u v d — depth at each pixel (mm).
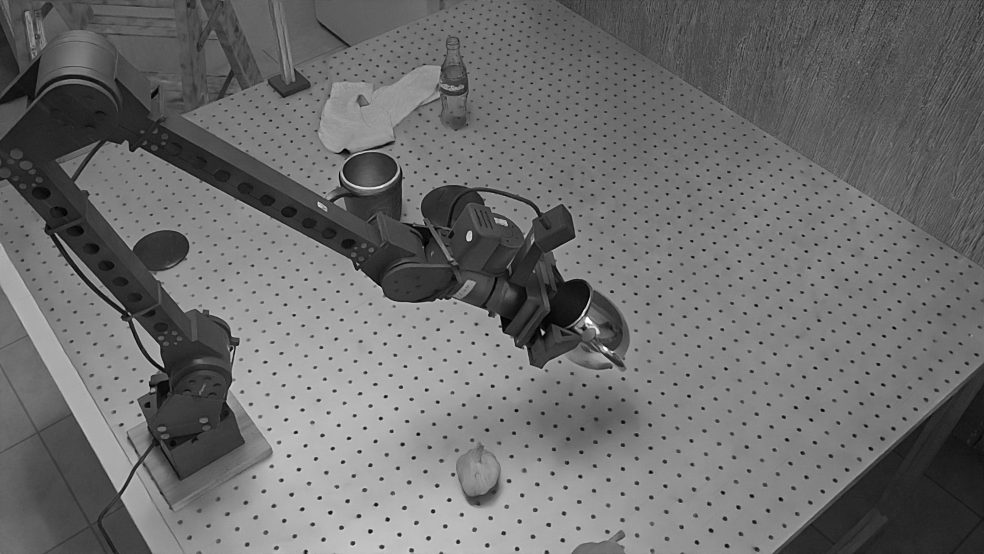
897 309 1363
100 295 935
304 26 3358
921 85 1369
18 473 2089
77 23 2379
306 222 976
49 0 2112
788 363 1292
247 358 1293
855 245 1457
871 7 1379
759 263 1428
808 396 1253
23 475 2086
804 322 1345
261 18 3218
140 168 1577
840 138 1531
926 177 1432
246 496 1142
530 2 1965
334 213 969
